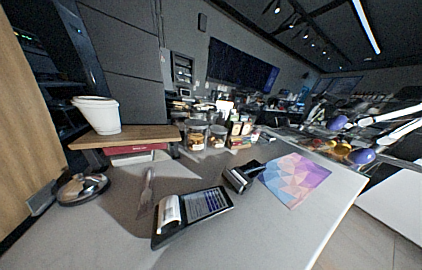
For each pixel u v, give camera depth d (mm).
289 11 1947
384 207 1232
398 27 2090
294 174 507
